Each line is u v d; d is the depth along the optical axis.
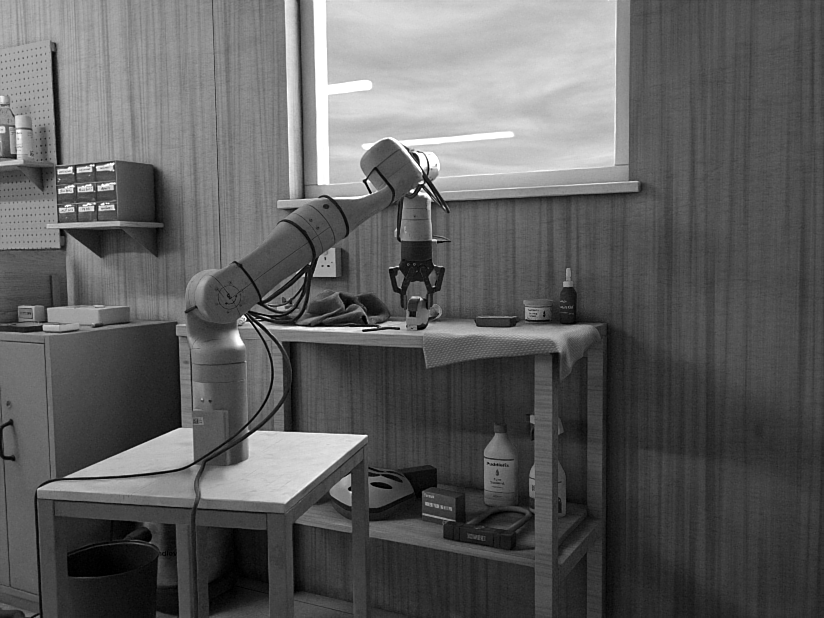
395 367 2.328
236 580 2.515
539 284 2.099
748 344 1.866
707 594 1.952
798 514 1.842
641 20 1.927
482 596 2.247
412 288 2.282
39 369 2.316
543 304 2.005
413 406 2.309
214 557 2.419
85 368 2.395
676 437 1.960
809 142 1.775
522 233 2.111
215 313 1.303
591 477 2.025
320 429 2.474
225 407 1.333
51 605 1.226
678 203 1.917
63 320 2.642
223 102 2.562
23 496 2.393
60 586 1.230
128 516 1.187
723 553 1.927
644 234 1.961
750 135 1.831
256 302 1.350
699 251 1.903
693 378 1.931
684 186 1.908
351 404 2.412
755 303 1.852
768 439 1.860
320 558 2.510
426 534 1.872
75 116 2.894
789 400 1.833
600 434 2.005
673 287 1.937
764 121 1.815
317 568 2.519
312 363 2.470
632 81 1.948
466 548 1.787
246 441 1.371
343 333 1.866
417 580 2.346
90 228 2.738
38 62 2.927
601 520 2.014
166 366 2.683
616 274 2.001
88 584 1.968
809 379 1.810
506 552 1.753
